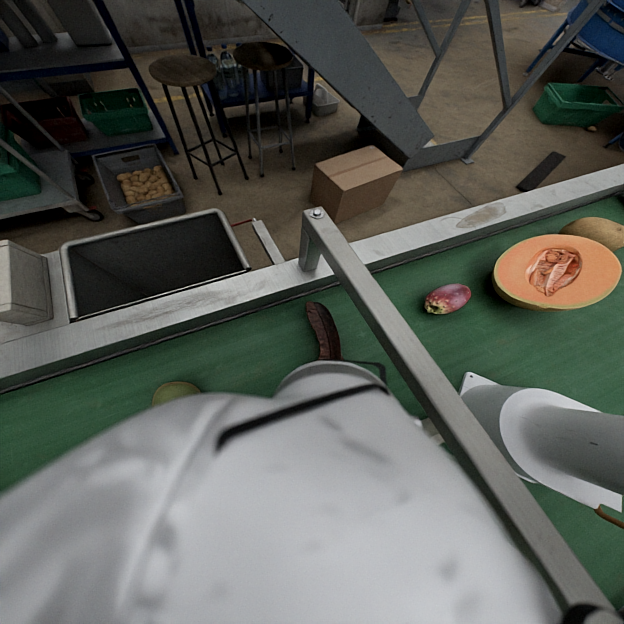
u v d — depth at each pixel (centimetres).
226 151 174.9
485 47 273.4
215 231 43.0
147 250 41.2
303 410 7.0
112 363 32.9
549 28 307.6
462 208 162.7
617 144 204.4
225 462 5.3
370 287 20.5
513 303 36.4
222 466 5.2
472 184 173.5
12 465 27.7
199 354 34.1
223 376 33.0
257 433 6.0
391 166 131.4
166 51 231.8
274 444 5.6
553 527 14.3
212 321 35.5
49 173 127.7
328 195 135.7
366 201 144.1
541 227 47.9
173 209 141.5
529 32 298.6
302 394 9.1
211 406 7.2
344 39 86.9
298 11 75.7
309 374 11.5
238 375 33.1
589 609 6.4
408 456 5.4
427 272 42.0
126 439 5.7
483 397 29.6
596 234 40.4
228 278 34.0
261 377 33.2
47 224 139.7
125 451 5.3
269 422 6.3
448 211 160.8
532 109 221.5
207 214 38.5
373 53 94.6
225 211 150.8
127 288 46.5
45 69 112.0
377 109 118.7
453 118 208.5
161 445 5.6
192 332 36.8
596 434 19.3
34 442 28.7
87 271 36.9
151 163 154.0
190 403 7.4
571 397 34.2
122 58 117.6
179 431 6.1
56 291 33.0
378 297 20.1
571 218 49.4
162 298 32.1
